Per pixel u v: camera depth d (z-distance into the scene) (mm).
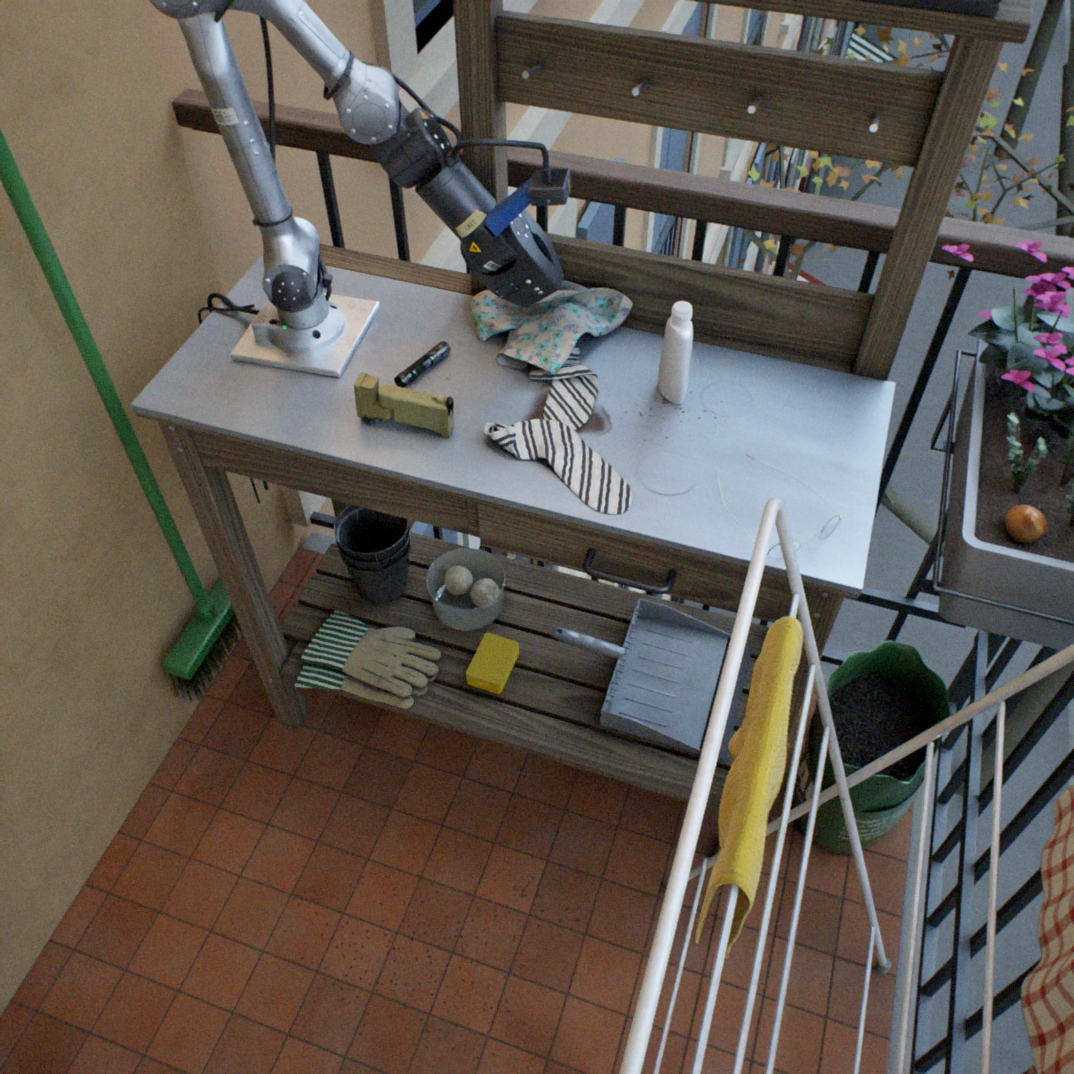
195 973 1634
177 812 1815
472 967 1636
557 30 1116
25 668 1447
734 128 1131
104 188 1360
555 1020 1583
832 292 1248
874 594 1717
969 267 1225
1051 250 1182
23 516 1366
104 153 1343
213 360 1327
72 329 1296
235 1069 1542
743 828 843
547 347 1283
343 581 1893
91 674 1603
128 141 1382
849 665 1676
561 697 1725
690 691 1726
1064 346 1062
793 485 1172
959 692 1806
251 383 1296
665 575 1188
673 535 1124
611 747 1663
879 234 1231
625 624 1823
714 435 1227
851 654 1668
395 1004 1600
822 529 1098
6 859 1513
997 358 1138
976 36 875
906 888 1729
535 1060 1546
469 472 1190
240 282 1438
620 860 1750
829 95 1070
